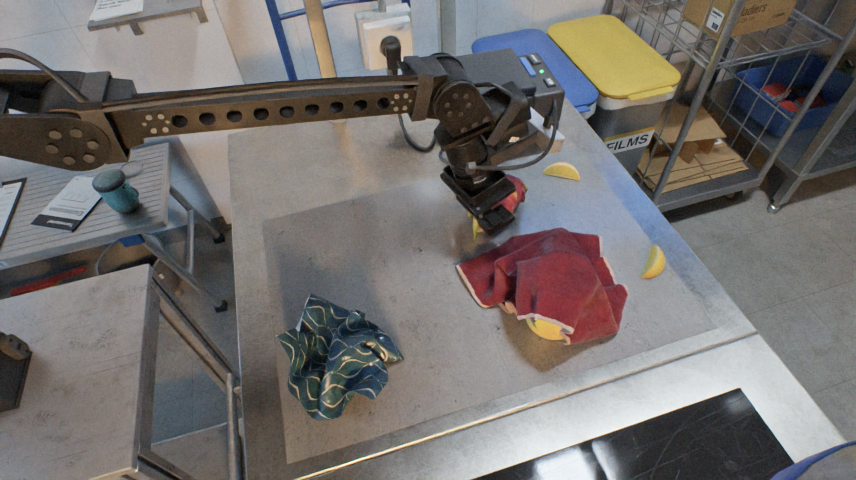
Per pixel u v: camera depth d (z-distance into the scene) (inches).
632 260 29.78
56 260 75.32
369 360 24.95
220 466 47.96
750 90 77.62
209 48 56.83
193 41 55.74
